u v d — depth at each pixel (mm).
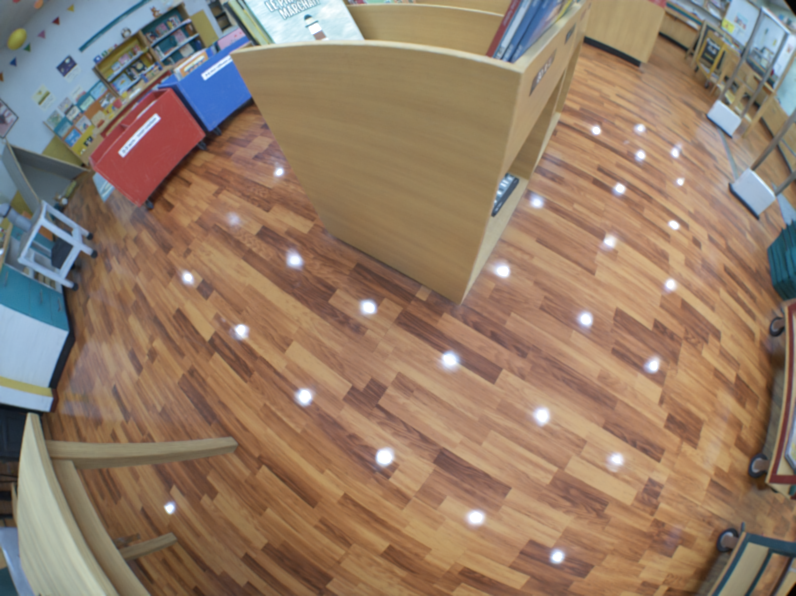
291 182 1313
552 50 291
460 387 860
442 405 849
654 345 765
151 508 814
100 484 873
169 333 1118
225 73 1362
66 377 1177
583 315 865
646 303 825
